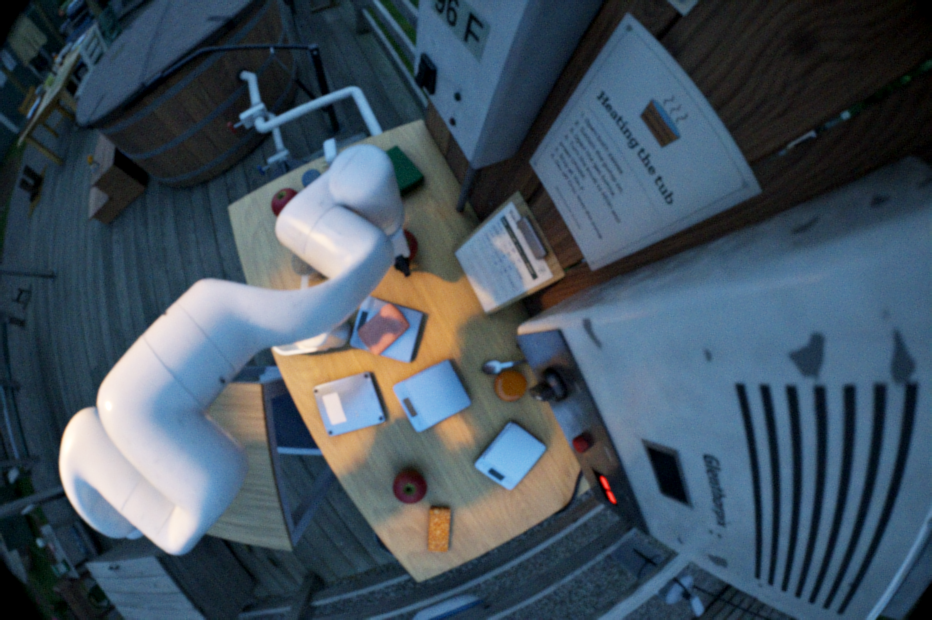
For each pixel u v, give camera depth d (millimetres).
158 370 139
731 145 155
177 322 162
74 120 962
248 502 474
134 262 1161
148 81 532
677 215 234
